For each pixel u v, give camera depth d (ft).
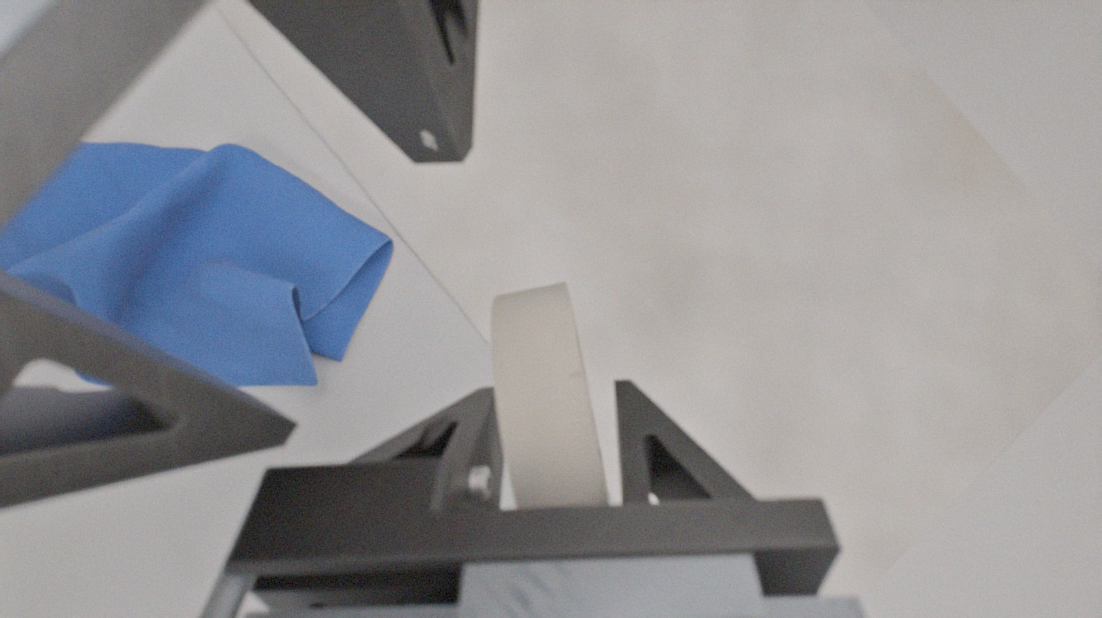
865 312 1.142
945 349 1.148
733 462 1.081
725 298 1.120
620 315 1.097
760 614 0.236
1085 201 1.226
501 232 1.096
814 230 1.155
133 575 0.971
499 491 0.429
